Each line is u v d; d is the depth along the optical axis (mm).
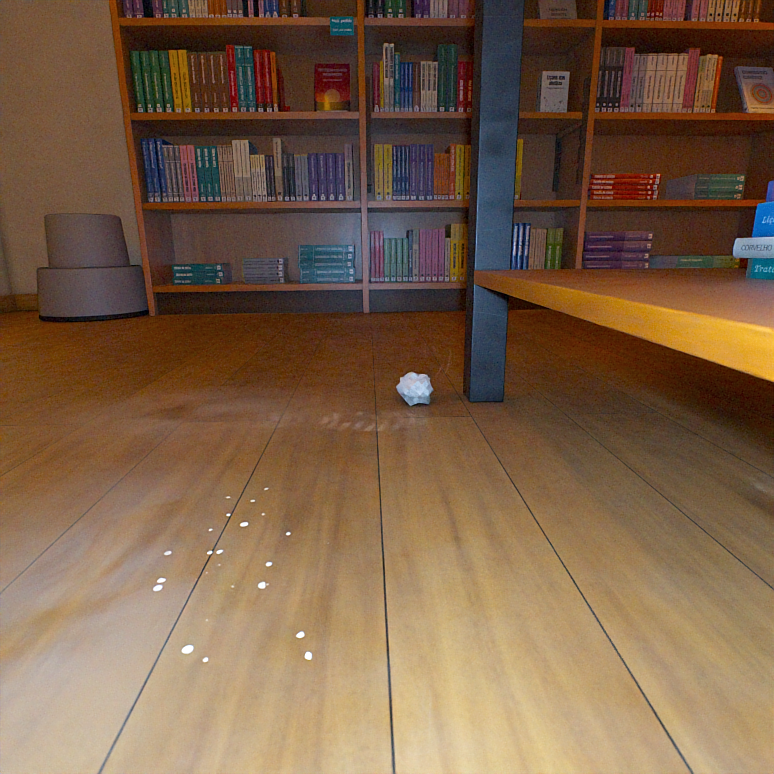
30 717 278
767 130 2083
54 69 2040
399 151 1926
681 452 632
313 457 628
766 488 535
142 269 2091
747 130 2083
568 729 269
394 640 333
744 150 2207
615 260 2072
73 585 390
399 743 263
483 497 523
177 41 1899
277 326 1710
